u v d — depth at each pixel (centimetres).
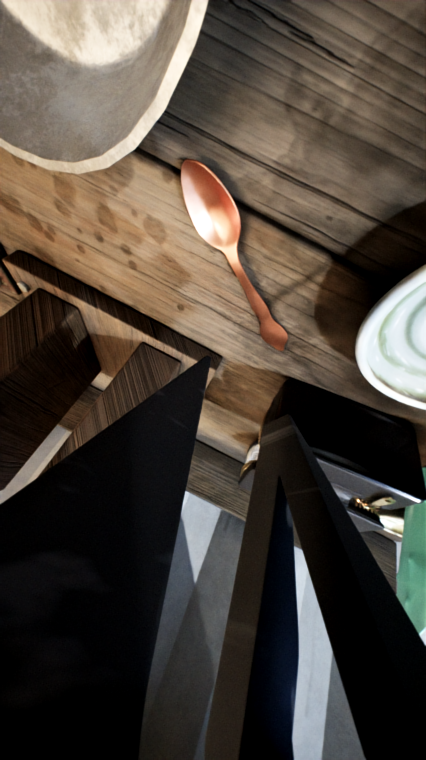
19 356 17.0
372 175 8.2
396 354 12.0
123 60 8.3
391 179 8.0
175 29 5.9
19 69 8.7
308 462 6.2
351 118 7.4
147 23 7.4
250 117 8.2
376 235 9.4
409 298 9.6
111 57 8.4
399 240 9.3
